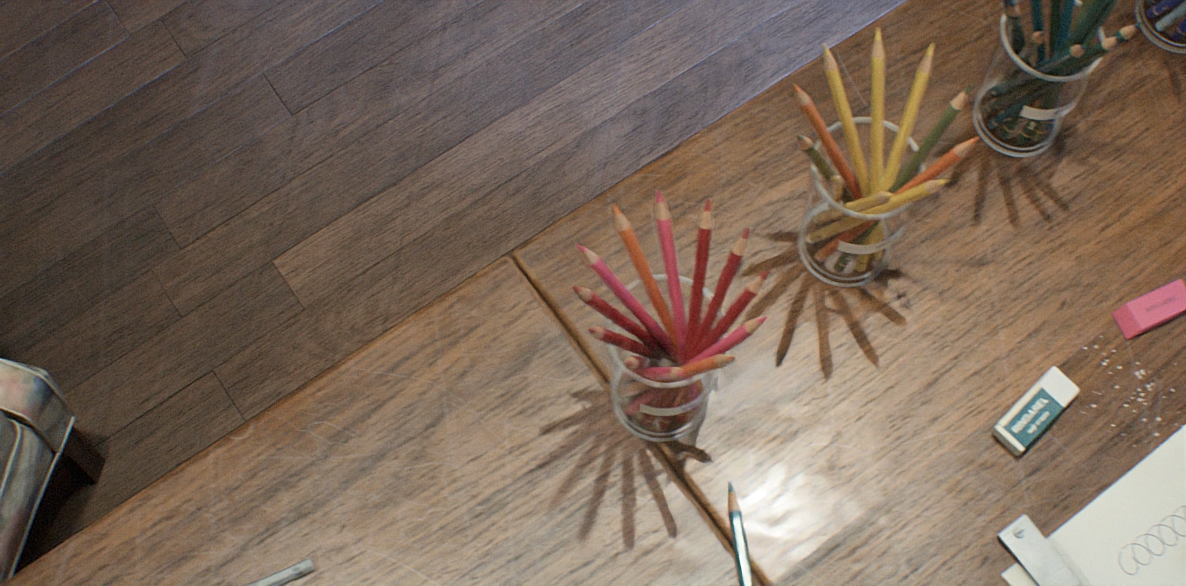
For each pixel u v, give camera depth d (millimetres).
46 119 2068
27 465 1622
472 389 956
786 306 978
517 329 972
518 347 967
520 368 962
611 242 996
